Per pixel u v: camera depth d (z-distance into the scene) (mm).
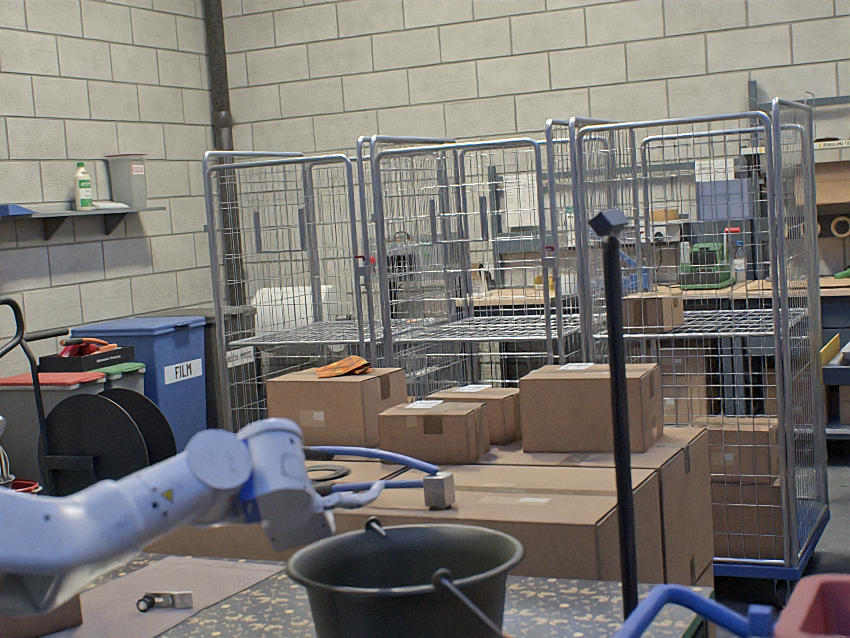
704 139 7016
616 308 1849
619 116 7199
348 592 1585
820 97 6740
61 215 6611
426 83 7665
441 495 2572
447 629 1615
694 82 7005
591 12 7200
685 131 7055
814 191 4765
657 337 4303
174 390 6757
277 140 8134
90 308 7109
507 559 1735
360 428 3262
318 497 1590
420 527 1877
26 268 6657
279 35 8044
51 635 2228
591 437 3039
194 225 8034
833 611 1249
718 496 4302
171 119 7841
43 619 2222
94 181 7168
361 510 2627
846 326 6056
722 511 4302
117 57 7382
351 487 2689
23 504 1285
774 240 4090
